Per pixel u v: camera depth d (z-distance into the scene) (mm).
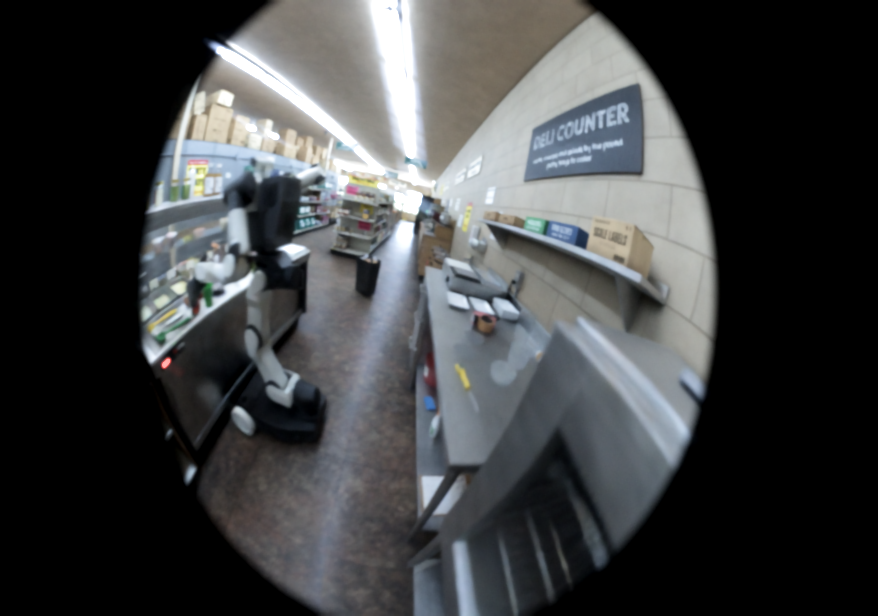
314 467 982
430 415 1370
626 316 542
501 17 970
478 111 3082
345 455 1151
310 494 817
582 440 150
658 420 81
